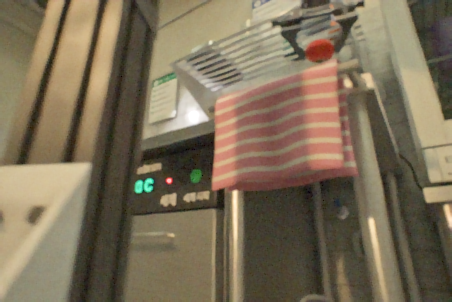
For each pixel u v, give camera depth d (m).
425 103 0.549
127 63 0.211
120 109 0.198
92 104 0.177
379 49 1.066
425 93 0.555
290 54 1.229
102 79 0.183
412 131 0.755
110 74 0.187
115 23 0.200
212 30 1.658
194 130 0.597
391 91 0.995
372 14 1.127
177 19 1.902
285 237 0.766
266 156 0.403
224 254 0.529
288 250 0.765
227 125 0.457
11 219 0.147
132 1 0.236
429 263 0.792
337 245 0.937
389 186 0.840
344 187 0.982
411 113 0.591
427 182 0.624
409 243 0.777
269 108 0.423
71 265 0.141
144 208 0.636
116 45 0.196
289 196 0.850
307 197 0.987
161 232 0.534
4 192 0.154
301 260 0.827
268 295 0.628
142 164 0.688
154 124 1.678
